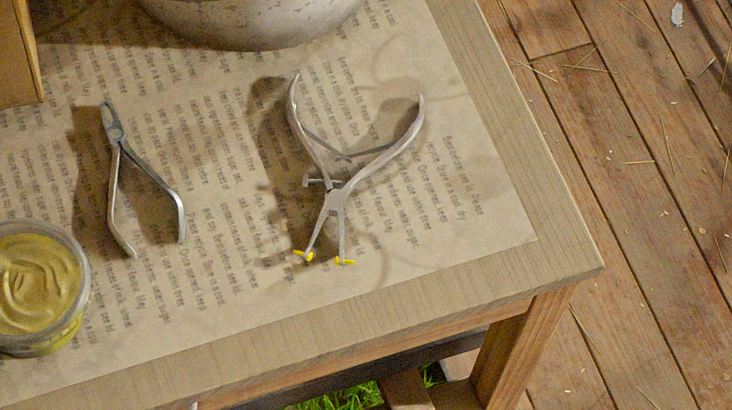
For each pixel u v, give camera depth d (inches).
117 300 38.90
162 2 40.79
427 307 38.78
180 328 38.59
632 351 97.82
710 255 100.41
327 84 41.34
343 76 41.44
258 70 41.53
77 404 37.84
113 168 40.02
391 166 40.35
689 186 102.42
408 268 39.19
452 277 39.10
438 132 40.74
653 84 105.54
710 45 106.81
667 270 100.04
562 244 39.44
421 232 39.59
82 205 39.96
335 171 40.30
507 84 41.32
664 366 97.41
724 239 100.86
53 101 41.20
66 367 38.20
